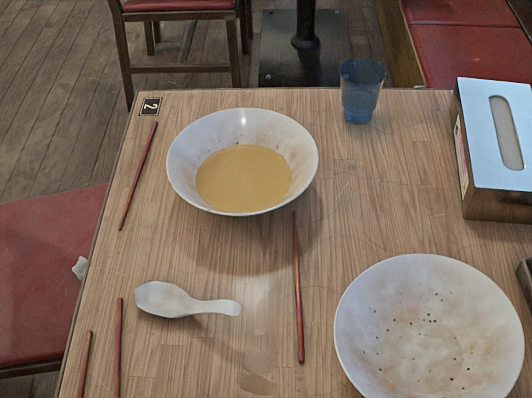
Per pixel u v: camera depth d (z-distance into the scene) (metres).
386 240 0.757
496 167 0.755
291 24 2.440
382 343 0.631
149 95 0.988
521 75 1.471
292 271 0.726
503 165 0.758
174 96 0.984
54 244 1.076
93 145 1.933
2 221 1.118
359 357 0.595
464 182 0.790
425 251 0.743
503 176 0.743
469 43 1.580
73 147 1.929
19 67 2.294
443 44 1.575
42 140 1.959
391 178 0.838
